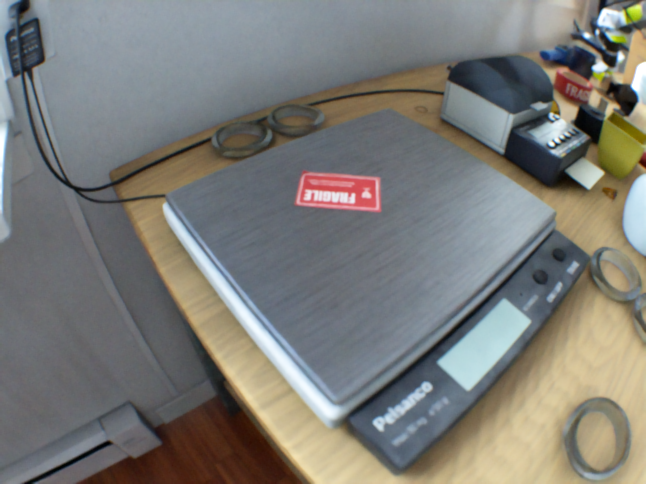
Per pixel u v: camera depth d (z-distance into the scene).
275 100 0.621
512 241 0.341
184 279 0.359
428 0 0.676
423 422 0.242
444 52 0.810
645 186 0.367
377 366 0.255
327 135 0.452
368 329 0.275
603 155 0.523
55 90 0.370
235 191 0.376
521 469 0.238
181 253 0.381
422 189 0.387
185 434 0.938
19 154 0.369
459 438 0.261
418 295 0.297
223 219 0.348
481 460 0.247
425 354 0.287
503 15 0.860
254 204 0.363
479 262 0.322
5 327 0.480
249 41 0.520
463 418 0.272
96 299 0.601
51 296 0.529
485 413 0.274
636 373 0.285
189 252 0.357
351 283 0.303
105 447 0.740
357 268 0.314
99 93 0.419
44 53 0.306
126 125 0.476
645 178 0.375
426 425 0.241
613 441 0.240
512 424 0.266
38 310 0.520
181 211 0.355
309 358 0.258
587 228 0.432
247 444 0.936
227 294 0.310
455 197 0.381
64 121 0.405
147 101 0.476
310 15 0.552
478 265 0.319
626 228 0.413
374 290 0.299
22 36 0.254
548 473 0.231
